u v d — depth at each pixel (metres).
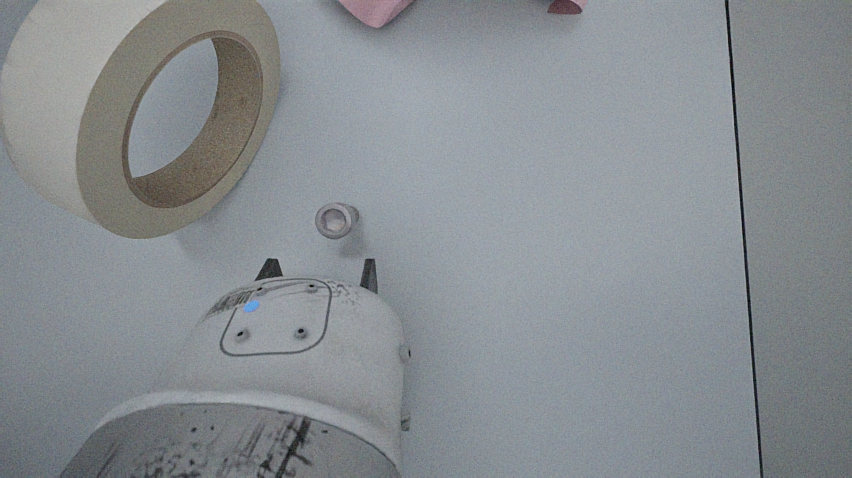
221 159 0.191
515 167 0.218
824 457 0.202
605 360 0.233
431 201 0.219
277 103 0.209
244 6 0.140
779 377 0.221
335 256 0.220
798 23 0.178
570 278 0.227
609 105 0.217
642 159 0.221
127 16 0.103
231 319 0.106
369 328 0.112
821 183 0.180
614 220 0.224
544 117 0.216
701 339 0.234
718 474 0.245
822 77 0.172
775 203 0.205
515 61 0.212
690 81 0.217
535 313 0.228
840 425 0.191
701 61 0.216
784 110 0.192
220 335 0.102
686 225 0.226
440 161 0.216
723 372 0.237
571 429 0.238
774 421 0.230
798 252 0.197
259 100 0.185
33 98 0.100
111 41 0.100
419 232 0.220
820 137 0.177
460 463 0.237
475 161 0.217
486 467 0.238
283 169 0.213
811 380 0.202
